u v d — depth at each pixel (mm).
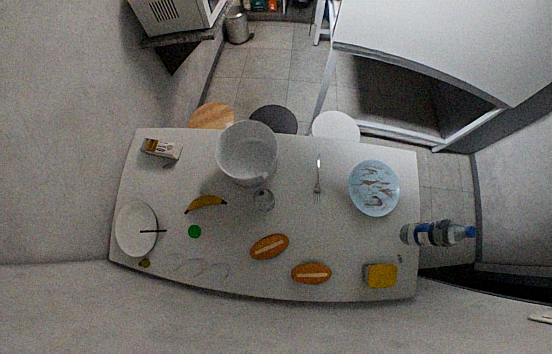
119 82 683
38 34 234
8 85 199
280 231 689
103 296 372
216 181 731
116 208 701
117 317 309
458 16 417
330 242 679
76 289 336
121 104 732
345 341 378
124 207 665
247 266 658
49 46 293
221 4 748
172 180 732
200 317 440
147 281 599
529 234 781
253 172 707
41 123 352
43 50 277
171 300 501
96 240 642
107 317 291
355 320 500
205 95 1677
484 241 1250
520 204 910
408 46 643
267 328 440
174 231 684
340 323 484
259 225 693
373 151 763
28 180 326
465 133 1136
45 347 114
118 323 288
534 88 484
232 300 611
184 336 330
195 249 670
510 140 1027
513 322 244
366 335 400
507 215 1034
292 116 1123
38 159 360
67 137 473
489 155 1285
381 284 584
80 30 386
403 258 659
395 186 709
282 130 1104
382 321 475
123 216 666
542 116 670
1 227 220
